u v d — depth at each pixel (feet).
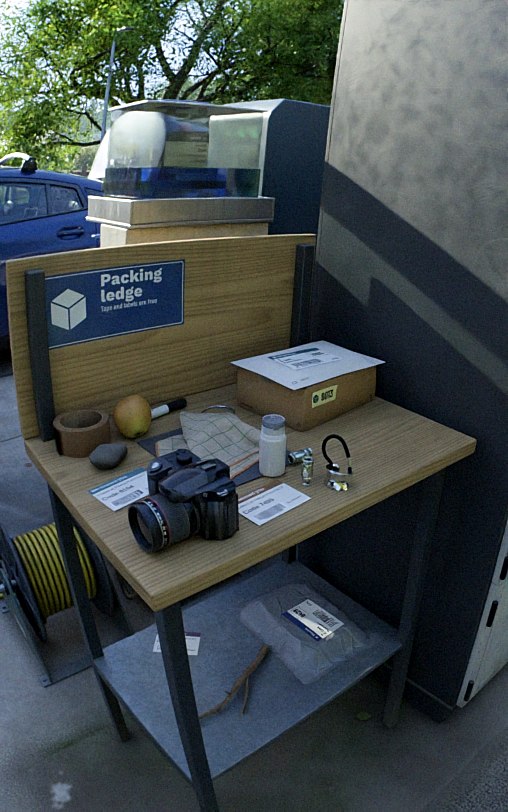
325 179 4.108
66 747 3.887
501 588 4.107
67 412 2.986
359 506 2.901
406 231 3.758
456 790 4.188
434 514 3.868
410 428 3.707
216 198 4.522
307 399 3.395
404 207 3.719
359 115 3.758
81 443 2.830
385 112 3.614
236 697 3.634
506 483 3.726
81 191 11.440
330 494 2.870
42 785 3.460
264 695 3.693
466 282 3.561
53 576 4.600
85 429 2.834
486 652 4.449
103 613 5.515
